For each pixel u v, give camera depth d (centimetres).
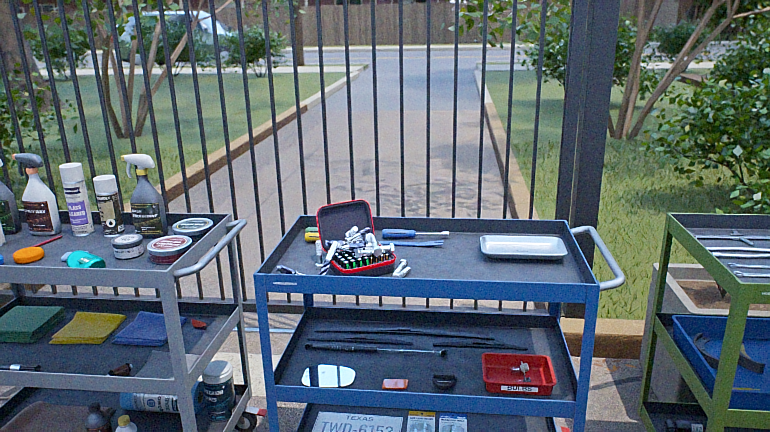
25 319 200.3
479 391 163.8
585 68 238.8
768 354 175.6
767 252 162.6
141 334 194.4
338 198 494.6
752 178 484.8
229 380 202.5
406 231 182.7
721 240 171.6
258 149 683.2
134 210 185.6
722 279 143.5
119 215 190.9
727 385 142.6
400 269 158.5
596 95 236.8
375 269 156.3
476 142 694.0
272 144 708.2
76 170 186.2
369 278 145.9
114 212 189.1
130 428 183.5
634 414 223.7
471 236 184.4
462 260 166.8
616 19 226.6
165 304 155.3
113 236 190.9
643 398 203.4
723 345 141.7
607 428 216.6
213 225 197.1
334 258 160.9
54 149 640.1
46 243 186.4
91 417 183.5
